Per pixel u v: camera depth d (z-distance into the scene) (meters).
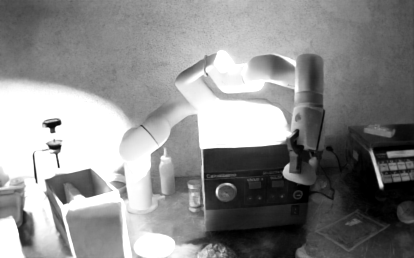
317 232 1.086
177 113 1.203
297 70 0.859
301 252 0.936
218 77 1.100
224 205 1.083
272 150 1.041
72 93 1.588
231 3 1.504
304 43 1.561
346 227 1.036
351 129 1.489
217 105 1.187
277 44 1.560
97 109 1.614
